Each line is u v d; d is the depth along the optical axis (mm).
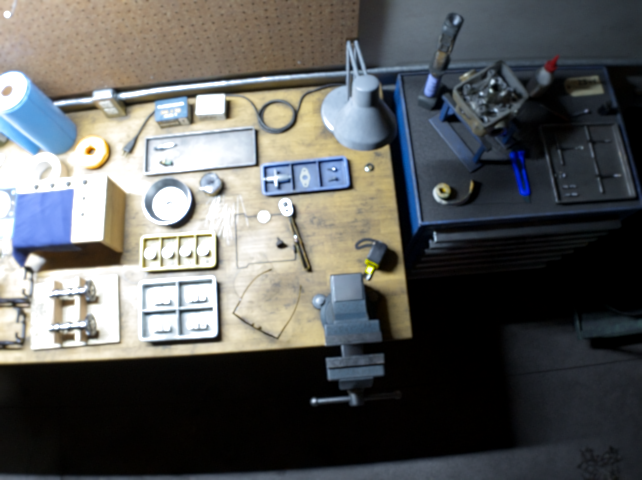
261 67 1313
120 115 1428
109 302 1286
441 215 1301
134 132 1424
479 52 1347
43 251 1335
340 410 2076
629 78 1503
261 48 1233
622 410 2046
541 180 1322
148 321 1280
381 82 1472
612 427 2029
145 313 1285
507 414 2057
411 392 2090
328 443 2043
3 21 1007
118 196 1319
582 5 1156
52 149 1369
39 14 1008
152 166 1391
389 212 1349
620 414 2042
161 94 1429
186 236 1332
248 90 1456
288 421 2068
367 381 1088
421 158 1343
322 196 1363
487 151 1225
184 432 2061
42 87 1279
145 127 1427
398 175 1565
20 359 1262
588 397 2065
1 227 1357
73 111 1458
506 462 2007
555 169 1326
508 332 2145
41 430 2063
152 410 2085
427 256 1539
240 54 1249
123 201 1353
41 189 1240
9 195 1381
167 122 1394
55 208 1221
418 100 1356
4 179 1396
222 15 1099
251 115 1429
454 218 1299
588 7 1163
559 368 2101
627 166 1307
